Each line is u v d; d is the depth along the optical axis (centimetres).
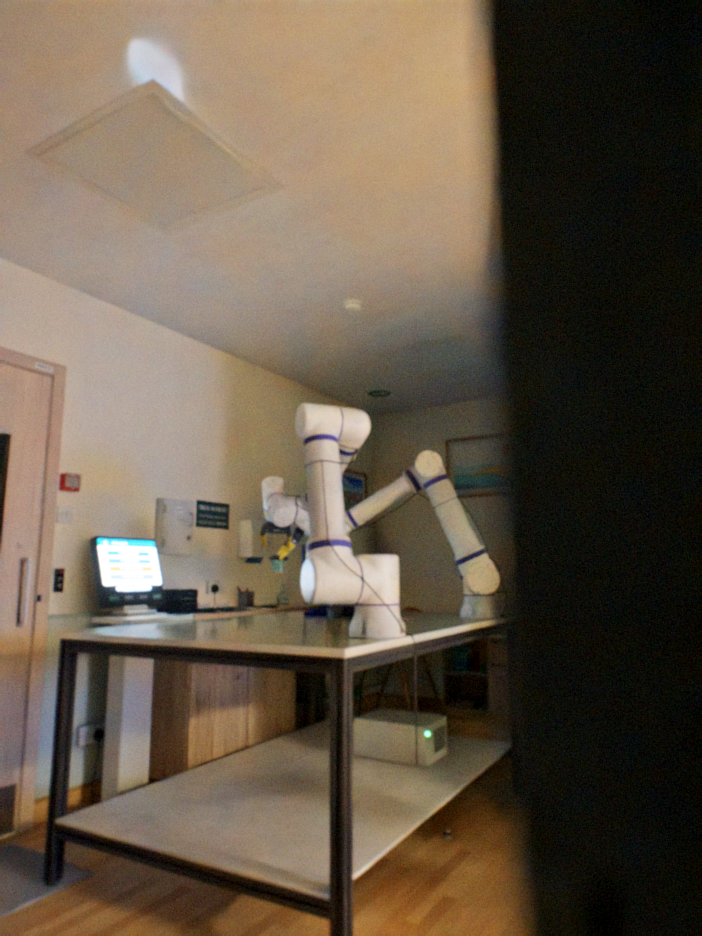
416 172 239.8
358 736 318.2
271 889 188.6
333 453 237.4
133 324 367.5
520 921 19.2
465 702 490.3
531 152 21.4
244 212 265.8
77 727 314.2
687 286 18.2
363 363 455.6
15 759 287.3
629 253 19.2
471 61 188.1
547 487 19.5
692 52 19.1
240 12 171.5
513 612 19.5
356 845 212.9
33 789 291.8
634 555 17.9
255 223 274.2
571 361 19.7
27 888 232.6
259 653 203.0
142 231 280.2
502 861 254.6
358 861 201.0
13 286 307.2
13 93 199.9
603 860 17.3
